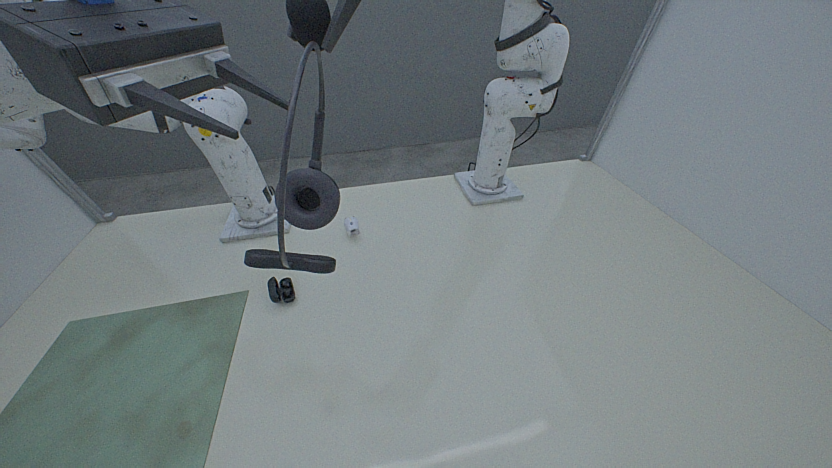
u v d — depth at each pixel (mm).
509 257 685
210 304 584
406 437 419
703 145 698
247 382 475
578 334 538
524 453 404
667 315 568
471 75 2550
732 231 668
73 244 708
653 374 484
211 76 287
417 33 2231
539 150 2784
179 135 2323
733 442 414
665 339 531
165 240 729
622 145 909
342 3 188
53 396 457
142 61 225
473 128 2919
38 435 418
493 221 785
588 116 3157
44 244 645
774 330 544
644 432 423
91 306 584
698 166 715
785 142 564
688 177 740
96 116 216
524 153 2737
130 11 231
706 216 714
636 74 831
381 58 2290
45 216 655
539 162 2606
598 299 596
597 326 551
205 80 283
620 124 905
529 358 505
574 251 700
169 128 573
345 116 2534
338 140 2668
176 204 2131
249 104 2291
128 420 432
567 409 445
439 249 705
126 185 2323
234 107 617
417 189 902
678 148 753
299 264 211
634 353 511
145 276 642
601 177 955
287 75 2217
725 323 555
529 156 2692
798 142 548
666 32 739
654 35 768
